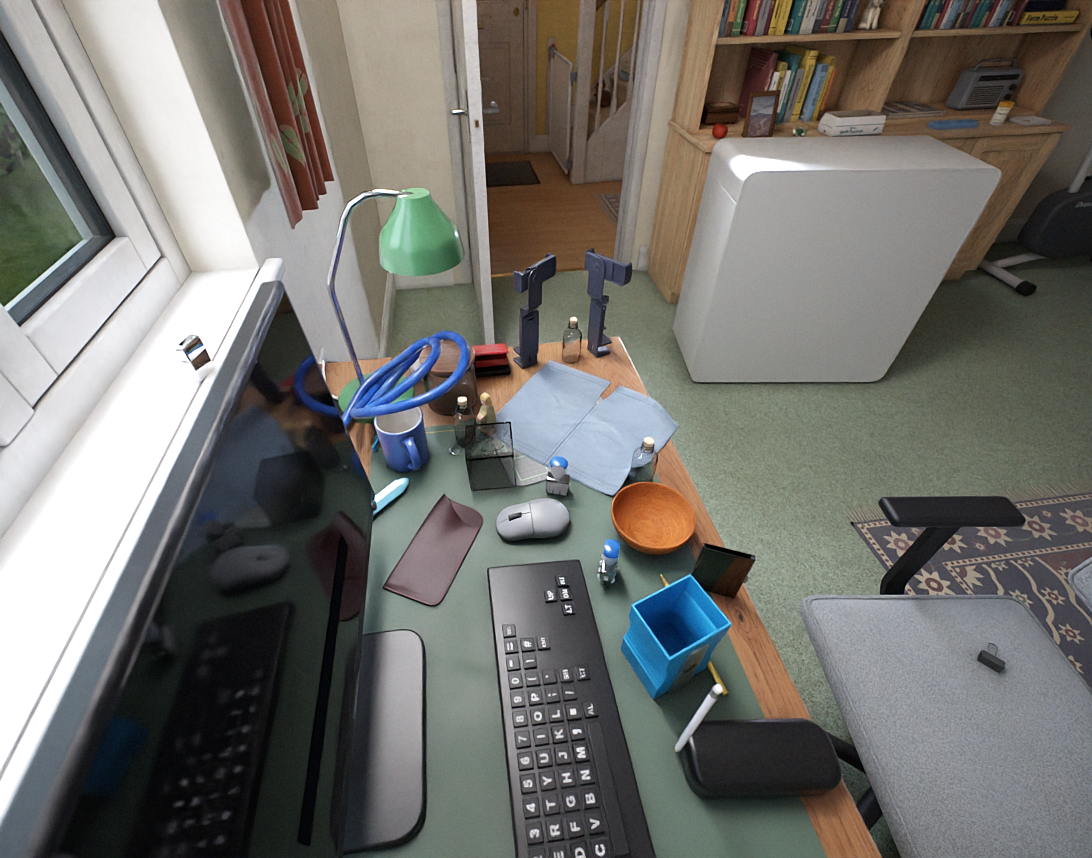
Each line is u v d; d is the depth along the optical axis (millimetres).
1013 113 2391
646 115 2455
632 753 569
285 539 414
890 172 1628
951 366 2291
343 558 542
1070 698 865
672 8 2199
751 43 2286
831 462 1881
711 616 584
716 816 527
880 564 1571
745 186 1662
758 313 1980
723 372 2176
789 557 1593
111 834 212
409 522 802
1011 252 3110
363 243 2086
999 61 2354
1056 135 2329
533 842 498
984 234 2642
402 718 587
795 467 1865
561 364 1095
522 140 4682
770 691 614
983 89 2385
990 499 918
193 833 259
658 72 2352
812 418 2055
